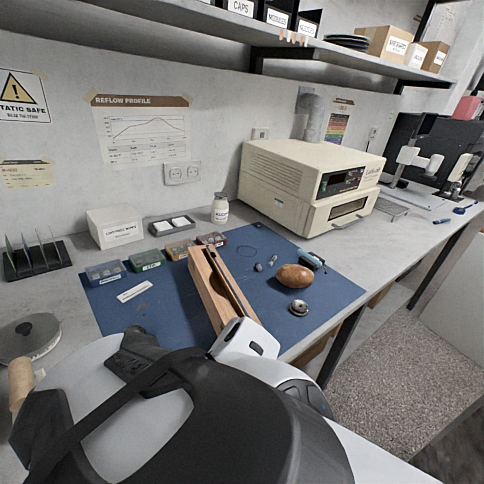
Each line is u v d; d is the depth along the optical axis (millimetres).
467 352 1693
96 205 837
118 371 116
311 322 623
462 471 873
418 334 1816
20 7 613
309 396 178
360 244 978
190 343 539
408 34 1103
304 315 633
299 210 918
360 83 1505
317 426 56
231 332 336
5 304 574
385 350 1670
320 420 59
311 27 774
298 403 64
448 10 1712
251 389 66
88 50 654
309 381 189
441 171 1730
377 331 1798
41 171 707
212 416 59
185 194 1029
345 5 1178
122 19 726
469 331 1662
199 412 62
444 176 1725
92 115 719
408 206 1388
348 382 1457
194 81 845
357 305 694
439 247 2960
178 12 566
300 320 625
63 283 644
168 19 660
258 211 1126
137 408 80
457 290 1677
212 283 693
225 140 1025
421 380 1519
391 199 1454
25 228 747
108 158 792
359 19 1269
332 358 1053
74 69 654
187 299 643
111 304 602
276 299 677
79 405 108
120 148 800
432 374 1562
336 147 1162
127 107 761
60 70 639
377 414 1329
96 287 643
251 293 686
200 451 51
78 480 61
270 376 185
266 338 335
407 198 1456
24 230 748
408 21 1511
